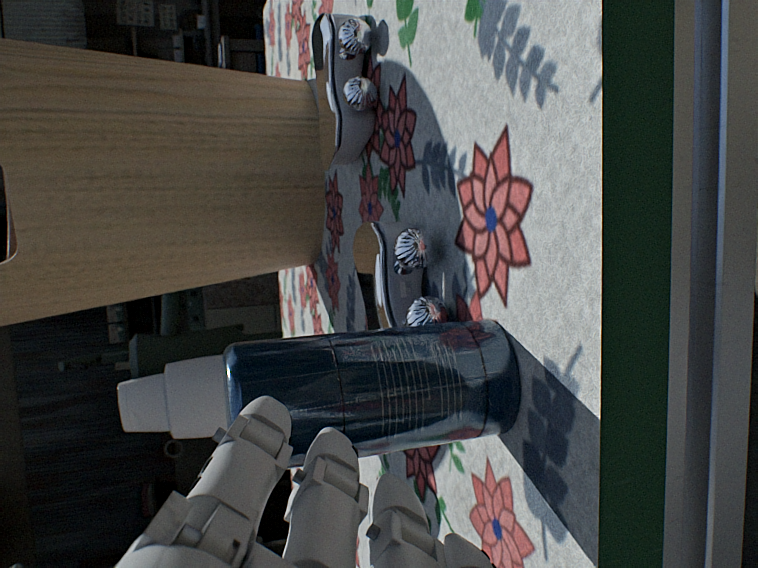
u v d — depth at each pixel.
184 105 0.504
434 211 0.307
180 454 5.080
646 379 0.194
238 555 0.090
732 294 0.212
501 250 0.243
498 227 0.244
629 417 0.193
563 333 0.206
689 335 0.222
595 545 0.197
